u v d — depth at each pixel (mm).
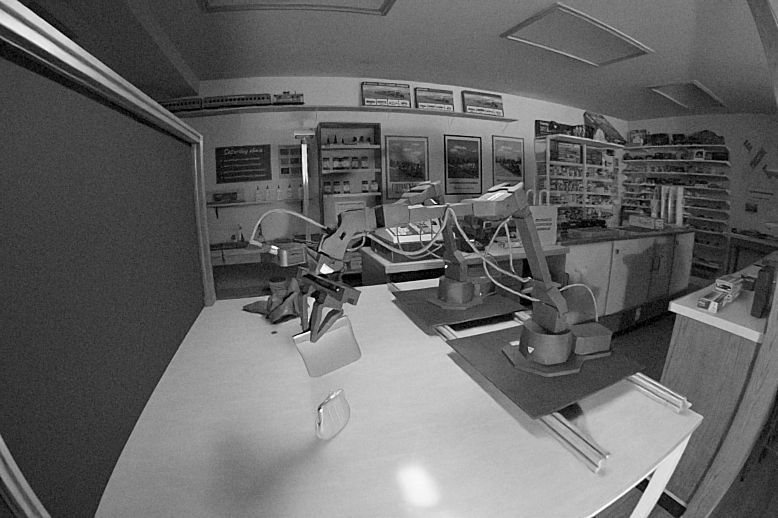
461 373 800
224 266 3607
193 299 1168
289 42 2541
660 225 2750
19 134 269
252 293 3346
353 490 457
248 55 2703
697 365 893
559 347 711
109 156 561
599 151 4579
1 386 210
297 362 878
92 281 489
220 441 553
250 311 1272
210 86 3207
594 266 2345
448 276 1238
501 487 441
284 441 569
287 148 3575
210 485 441
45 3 943
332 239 554
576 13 1836
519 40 2449
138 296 691
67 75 355
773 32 329
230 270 3635
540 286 737
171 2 1571
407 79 3753
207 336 1030
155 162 837
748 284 1001
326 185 3564
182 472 458
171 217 980
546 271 709
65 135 392
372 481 476
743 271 1255
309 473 492
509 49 2711
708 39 1517
